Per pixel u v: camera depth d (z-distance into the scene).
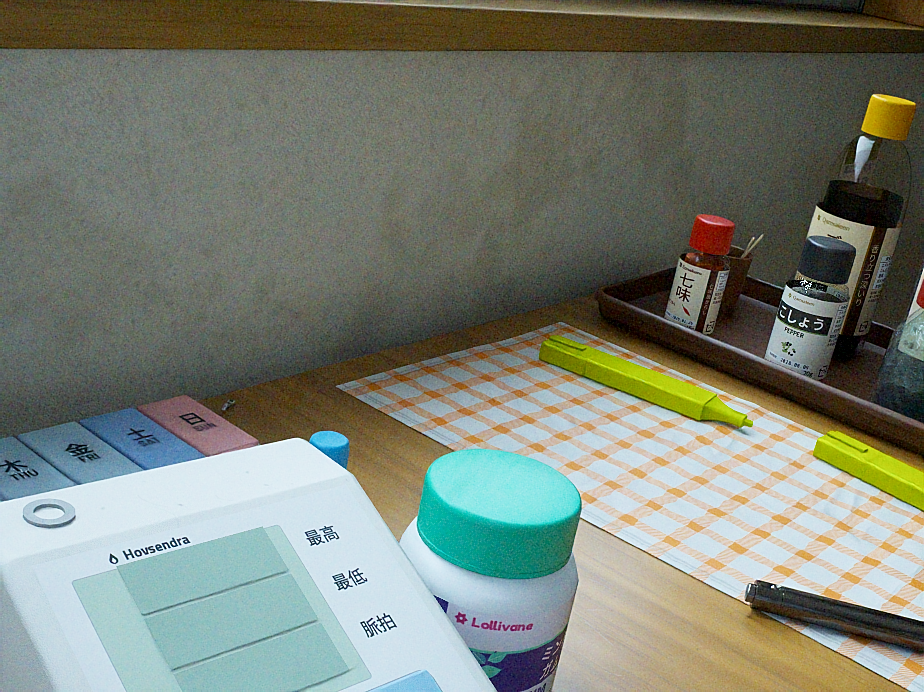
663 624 0.512
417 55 0.699
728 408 0.720
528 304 0.892
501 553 0.402
